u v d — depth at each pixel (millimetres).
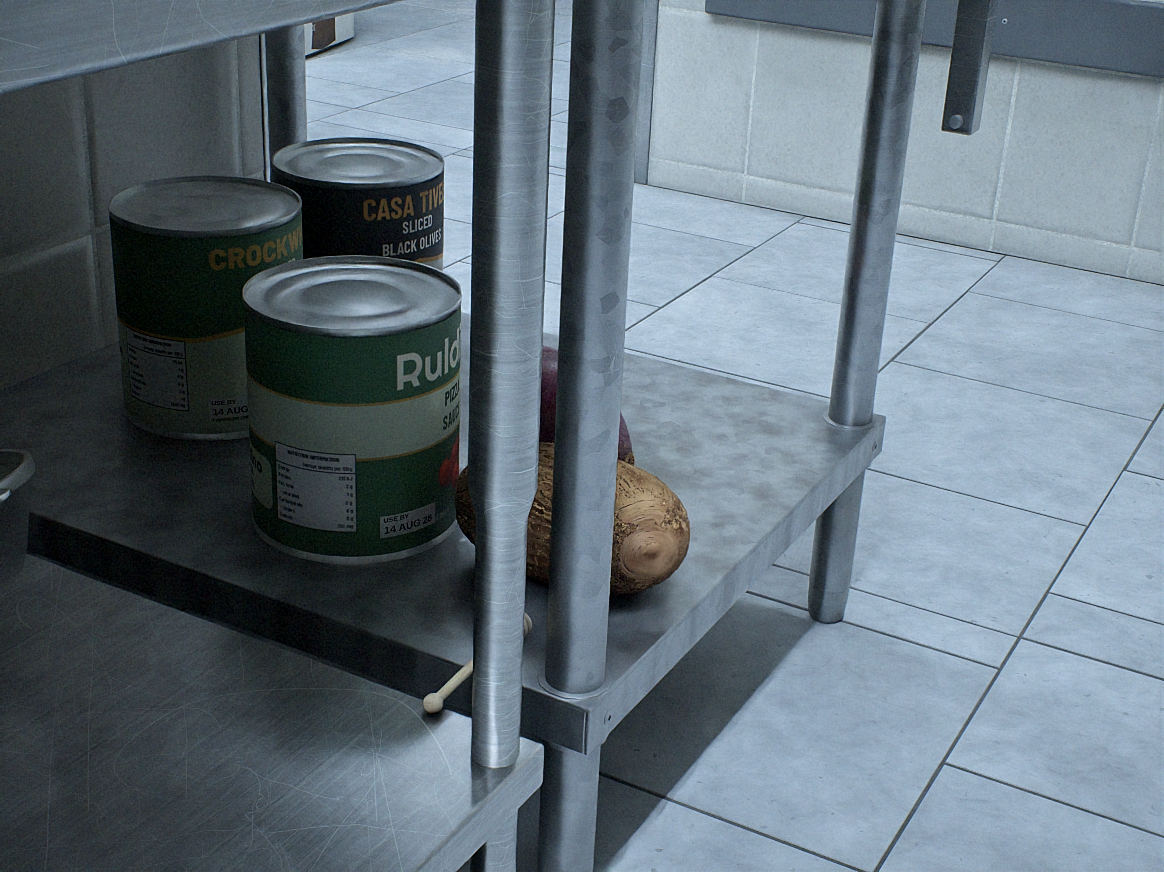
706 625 1165
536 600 1132
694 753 1318
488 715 942
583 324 925
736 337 2162
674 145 2747
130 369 1342
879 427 1436
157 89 1539
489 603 912
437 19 4040
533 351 850
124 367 1353
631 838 1218
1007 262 2499
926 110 2516
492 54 781
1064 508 1747
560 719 1030
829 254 2497
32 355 1482
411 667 1078
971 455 1859
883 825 1245
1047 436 1916
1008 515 1726
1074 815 1267
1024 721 1380
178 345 1306
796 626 1503
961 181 2528
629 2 853
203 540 1188
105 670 1031
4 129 1391
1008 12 2385
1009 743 1350
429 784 940
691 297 2295
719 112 2686
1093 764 1328
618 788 1272
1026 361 2130
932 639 1493
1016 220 2508
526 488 882
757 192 2703
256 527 1203
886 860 1209
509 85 785
